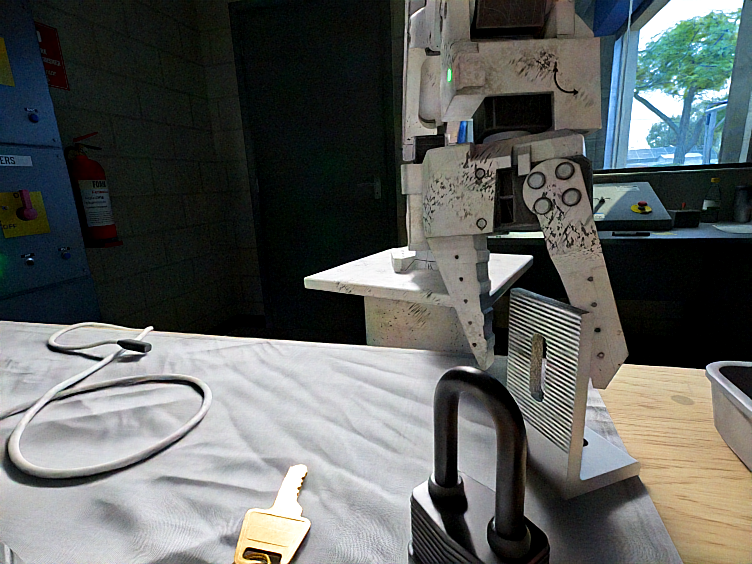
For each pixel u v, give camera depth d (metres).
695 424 0.208
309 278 0.422
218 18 2.521
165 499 0.173
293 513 0.158
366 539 0.149
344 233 2.651
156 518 0.163
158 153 2.283
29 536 0.157
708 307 1.955
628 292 2.126
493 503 0.117
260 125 2.623
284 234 2.772
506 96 0.161
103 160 1.958
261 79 2.546
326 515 0.161
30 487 0.184
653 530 0.147
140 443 0.213
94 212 1.755
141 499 0.174
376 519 0.158
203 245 2.661
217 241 2.798
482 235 0.186
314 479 0.181
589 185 0.148
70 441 0.217
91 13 1.883
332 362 0.299
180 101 2.435
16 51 1.365
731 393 0.174
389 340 0.417
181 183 2.458
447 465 0.117
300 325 2.920
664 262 2.046
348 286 0.395
